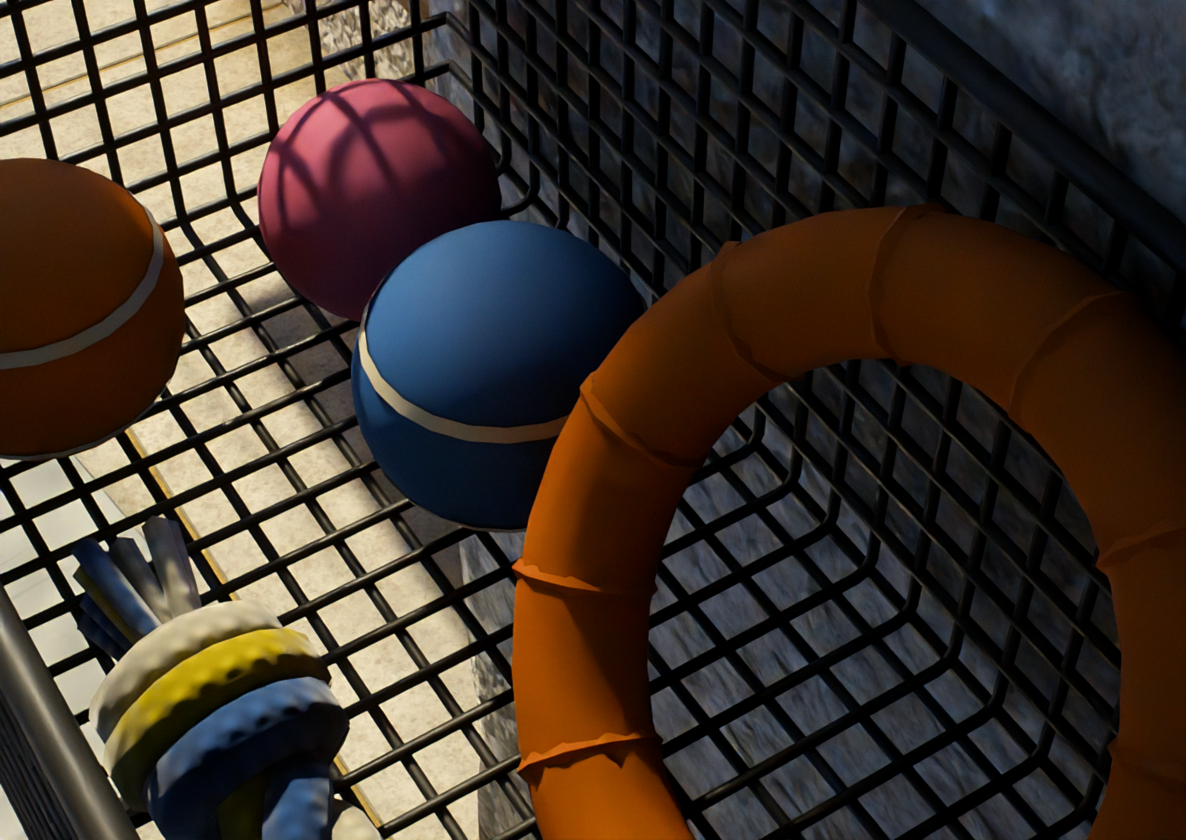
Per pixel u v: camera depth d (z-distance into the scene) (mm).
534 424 397
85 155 480
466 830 971
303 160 448
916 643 443
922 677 417
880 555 444
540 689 372
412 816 395
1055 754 410
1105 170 312
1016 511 387
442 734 408
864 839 513
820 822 534
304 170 447
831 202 388
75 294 413
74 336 413
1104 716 375
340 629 1050
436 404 398
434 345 398
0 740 336
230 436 1138
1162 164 310
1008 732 409
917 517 406
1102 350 302
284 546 1086
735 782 400
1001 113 325
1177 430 294
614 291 411
